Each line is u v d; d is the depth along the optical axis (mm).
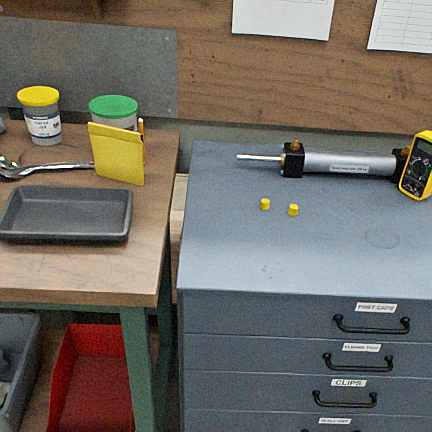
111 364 1639
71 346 1573
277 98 1222
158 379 1645
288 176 1195
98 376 1603
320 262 991
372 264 999
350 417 1223
